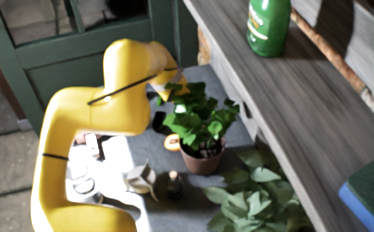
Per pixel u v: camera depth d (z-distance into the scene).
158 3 1.425
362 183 0.333
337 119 0.433
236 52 0.530
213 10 0.612
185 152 0.850
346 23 0.480
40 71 1.522
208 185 0.866
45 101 1.661
